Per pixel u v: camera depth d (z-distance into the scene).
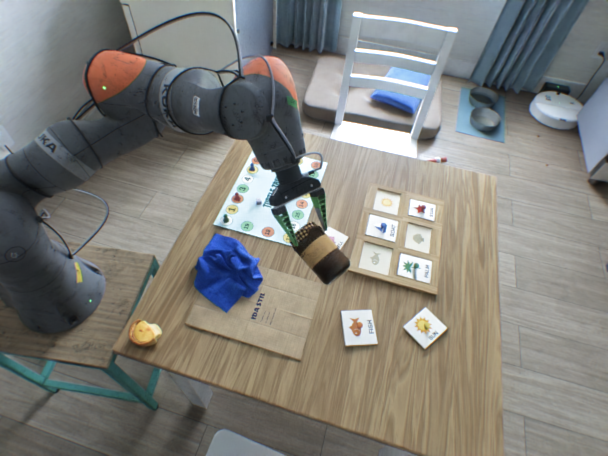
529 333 1.767
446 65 2.945
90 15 2.157
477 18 2.653
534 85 2.804
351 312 0.980
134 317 0.955
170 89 0.774
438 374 0.905
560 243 2.081
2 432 1.443
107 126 0.912
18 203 0.852
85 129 0.876
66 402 1.513
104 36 2.301
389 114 2.487
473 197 1.242
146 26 2.031
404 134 1.864
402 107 2.458
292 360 0.909
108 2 2.262
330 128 2.563
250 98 0.655
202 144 2.417
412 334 0.952
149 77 0.801
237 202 1.183
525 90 2.919
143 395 1.343
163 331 0.937
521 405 1.580
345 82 1.724
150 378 1.456
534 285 1.919
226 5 1.855
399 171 1.298
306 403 0.855
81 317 1.107
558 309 1.846
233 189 1.213
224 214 1.119
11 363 1.255
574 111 2.647
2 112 1.800
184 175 2.255
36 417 1.477
